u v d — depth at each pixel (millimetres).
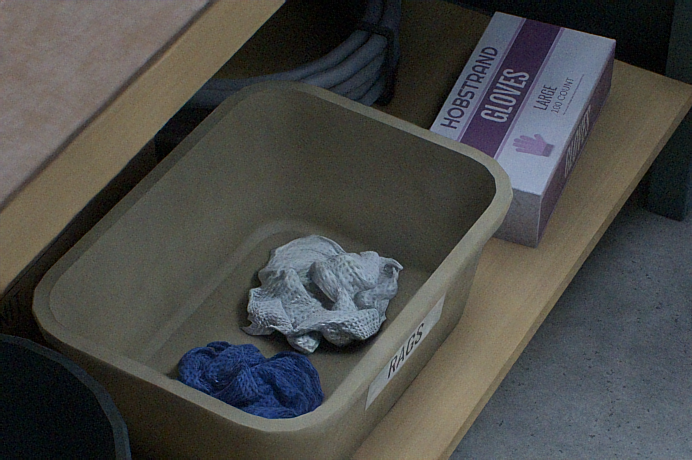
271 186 1779
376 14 1902
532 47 1900
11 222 799
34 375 1376
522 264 1783
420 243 1748
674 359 1955
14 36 861
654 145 1904
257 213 1784
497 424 1888
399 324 1530
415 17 2035
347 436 1565
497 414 1897
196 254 1719
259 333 1704
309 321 1678
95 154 841
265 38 2003
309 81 1828
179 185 1666
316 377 1656
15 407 1404
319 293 1741
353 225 1777
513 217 1781
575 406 1908
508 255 1791
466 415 1654
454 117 1823
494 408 1903
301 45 1997
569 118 1827
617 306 2005
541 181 1765
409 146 1697
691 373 1943
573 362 1948
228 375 1632
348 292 1724
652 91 1962
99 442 1354
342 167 1748
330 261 1709
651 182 2078
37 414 1400
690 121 2001
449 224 1720
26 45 856
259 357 1671
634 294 2018
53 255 1683
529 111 1832
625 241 2073
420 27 2023
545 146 1798
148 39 862
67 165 823
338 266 1709
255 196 1774
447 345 1710
